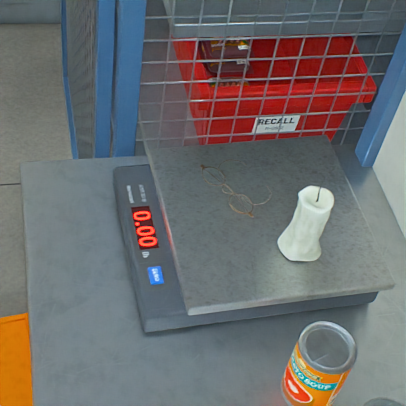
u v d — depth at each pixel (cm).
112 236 117.6
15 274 218.1
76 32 206.8
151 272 107.6
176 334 107.8
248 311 107.8
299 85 161.6
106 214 120.3
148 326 104.9
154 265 108.8
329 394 98.5
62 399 99.7
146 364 104.2
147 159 129.0
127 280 112.7
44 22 291.9
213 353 106.5
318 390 97.4
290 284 106.7
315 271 108.7
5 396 166.1
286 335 109.8
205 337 108.0
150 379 102.9
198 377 103.9
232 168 119.9
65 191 122.3
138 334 107.1
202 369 104.7
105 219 119.6
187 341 107.2
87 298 109.9
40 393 99.9
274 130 172.9
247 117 155.4
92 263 113.9
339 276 108.6
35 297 109.0
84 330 106.5
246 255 109.1
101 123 152.0
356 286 107.9
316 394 98.3
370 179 132.0
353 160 134.5
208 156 121.0
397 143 124.5
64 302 109.0
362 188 130.4
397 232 124.8
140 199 116.5
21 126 256.1
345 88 162.8
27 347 174.1
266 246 110.6
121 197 116.5
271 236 111.9
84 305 109.1
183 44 169.5
